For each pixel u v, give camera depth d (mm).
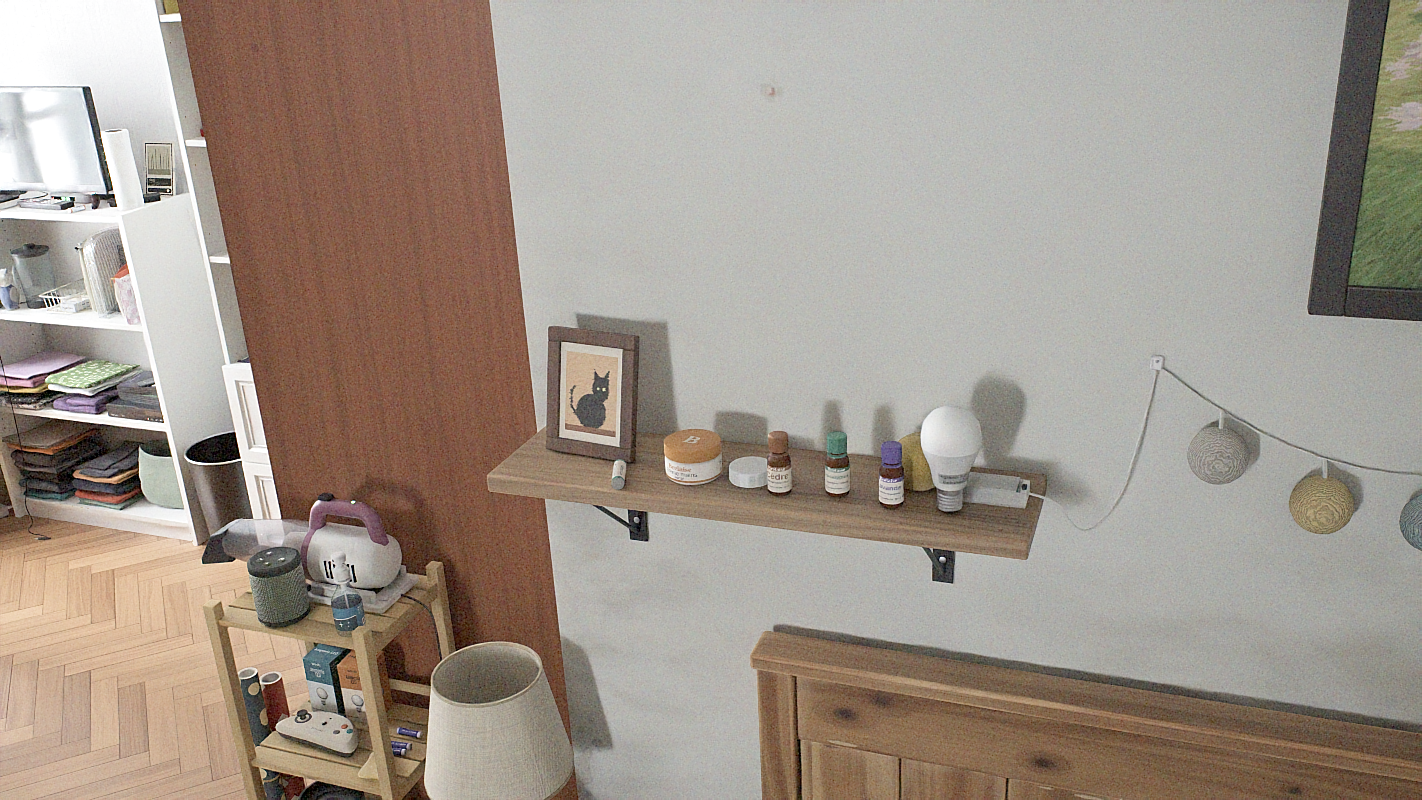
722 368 1449
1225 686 1378
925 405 1378
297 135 1759
